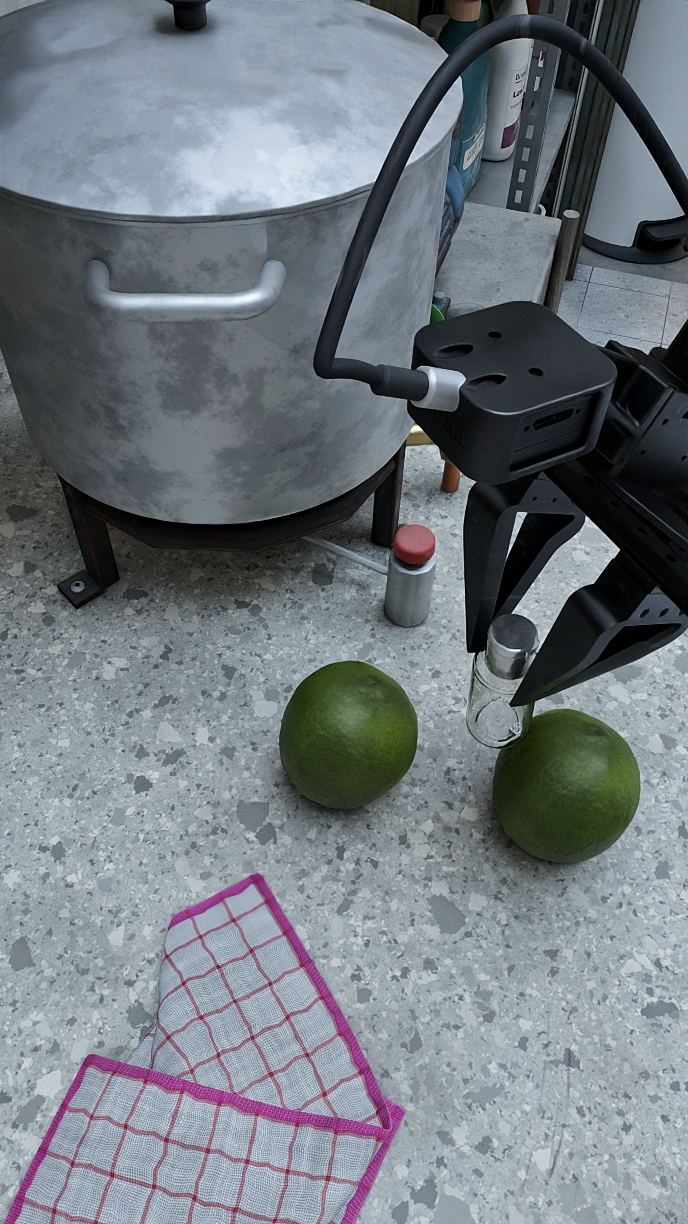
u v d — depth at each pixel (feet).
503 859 1.558
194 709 1.728
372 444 1.595
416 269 1.412
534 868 1.550
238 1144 1.274
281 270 1.190
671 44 6.707
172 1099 1.259
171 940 1.448
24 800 1.606
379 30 1.408
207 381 1.342
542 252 4.185
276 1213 1.221
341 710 1.452
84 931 1.468
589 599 1.077
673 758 1.686
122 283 1.222
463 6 4.419
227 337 1.287
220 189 1.150
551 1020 1.401
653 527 1.125
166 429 1.415
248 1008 1.394
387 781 1.487
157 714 1.719
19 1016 1.388
